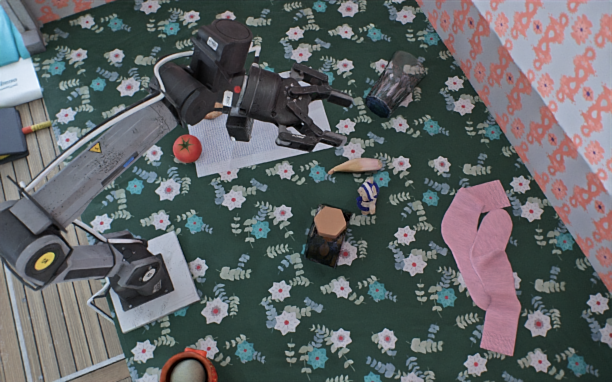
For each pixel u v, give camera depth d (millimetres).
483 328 1093
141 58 1330
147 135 761
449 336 1087
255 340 1079
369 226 1173
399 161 1234
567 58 988
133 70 1317
